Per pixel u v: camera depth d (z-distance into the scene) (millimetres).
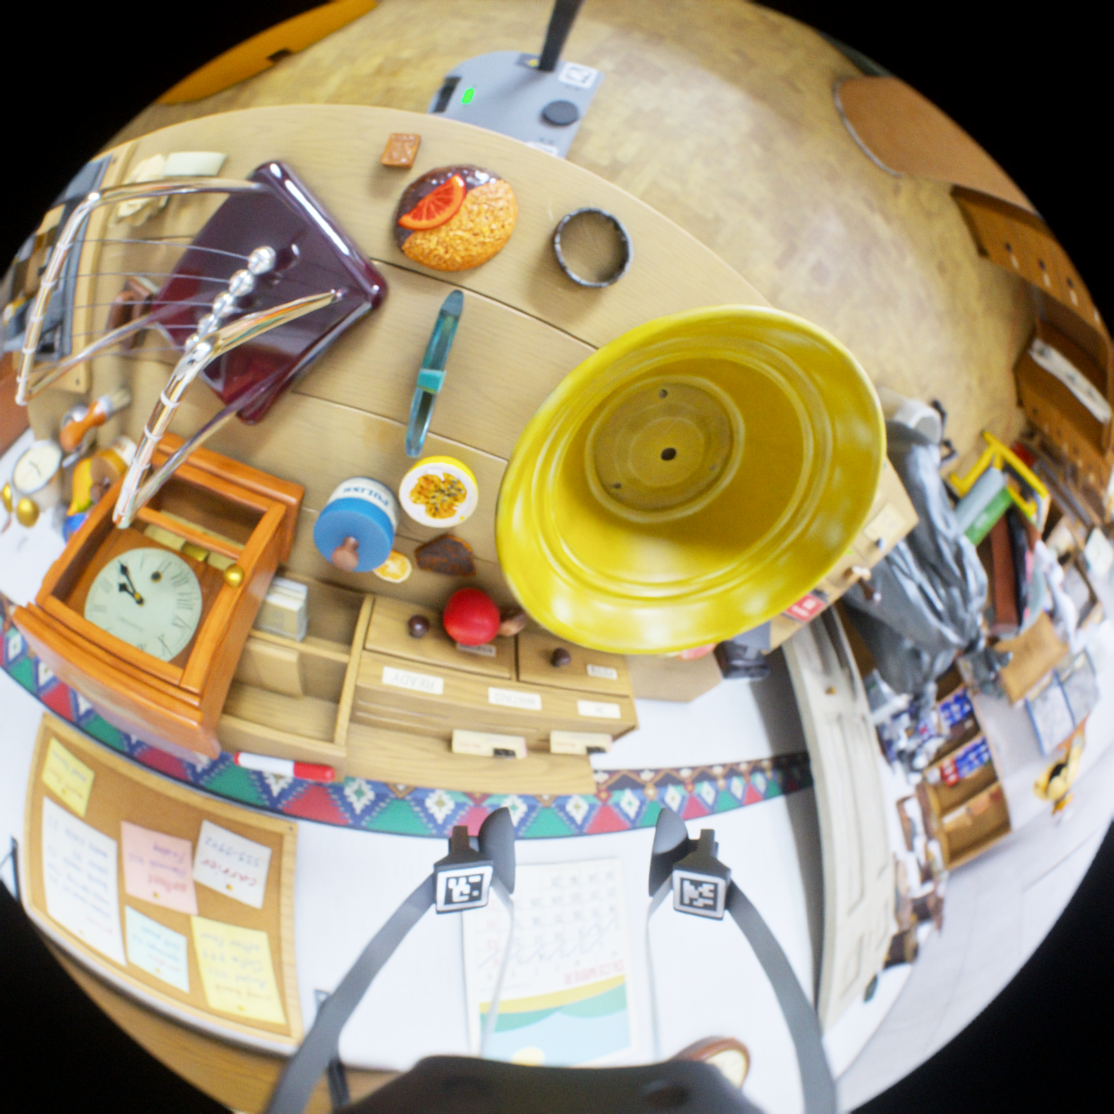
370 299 202
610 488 371
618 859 507
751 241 641
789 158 396
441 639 462
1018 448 934
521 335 258
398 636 434
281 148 93
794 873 616
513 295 232
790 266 677
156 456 226
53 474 162
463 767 499
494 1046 215
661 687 745
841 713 866
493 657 483
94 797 171
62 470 183
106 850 140
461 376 279
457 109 307
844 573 522
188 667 176
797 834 711
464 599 430
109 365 162
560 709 485
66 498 238
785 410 251
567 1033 256
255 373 219
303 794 377
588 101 308
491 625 436
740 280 219
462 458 337
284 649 356
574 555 338
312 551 398
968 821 950
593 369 166
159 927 126
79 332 104
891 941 456
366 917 306
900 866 718
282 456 304
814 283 701
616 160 502
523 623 487
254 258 133
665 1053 237
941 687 1679
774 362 201
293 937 233
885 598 590
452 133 124
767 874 591
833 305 742
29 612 81
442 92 277
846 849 587
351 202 153
